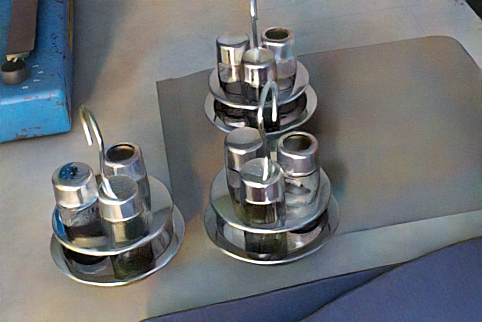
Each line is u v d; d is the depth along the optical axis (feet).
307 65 2.761
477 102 2.518
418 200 2.176
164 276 2.021
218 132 2.488
